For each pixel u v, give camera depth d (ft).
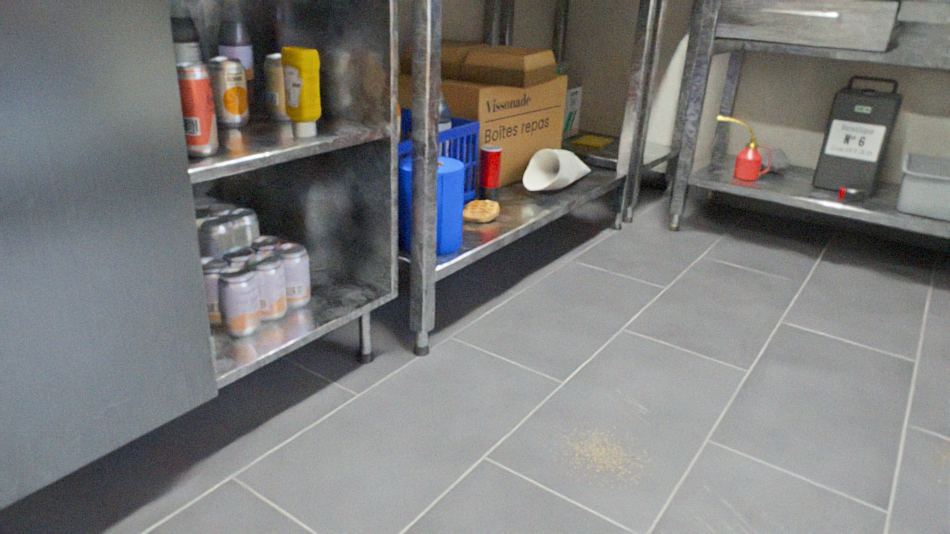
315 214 4.782
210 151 3.373
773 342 5.276
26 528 3.263
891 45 6.724
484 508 3.514
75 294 2.709
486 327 5.300
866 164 6.624
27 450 2.719
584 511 3.525
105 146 2.649
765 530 3.457
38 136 2.442
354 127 4.122
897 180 7.345
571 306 5.699
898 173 7.319
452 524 3.403
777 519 3.532
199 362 3.306
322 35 4.212
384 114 4.114
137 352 3.010
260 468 3.719
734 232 7.560
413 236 4.507
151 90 2.741
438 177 4.647
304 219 4.870
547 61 6.272
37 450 2.754
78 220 2.640
